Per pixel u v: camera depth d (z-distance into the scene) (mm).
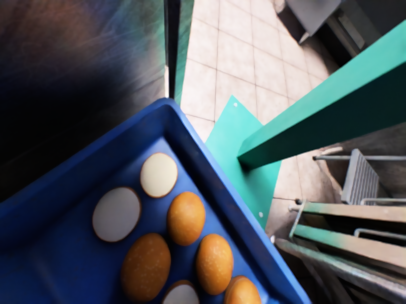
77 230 278
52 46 157
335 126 303
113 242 278
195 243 344
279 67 1019
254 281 367
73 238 273
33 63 155
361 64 258
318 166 875
